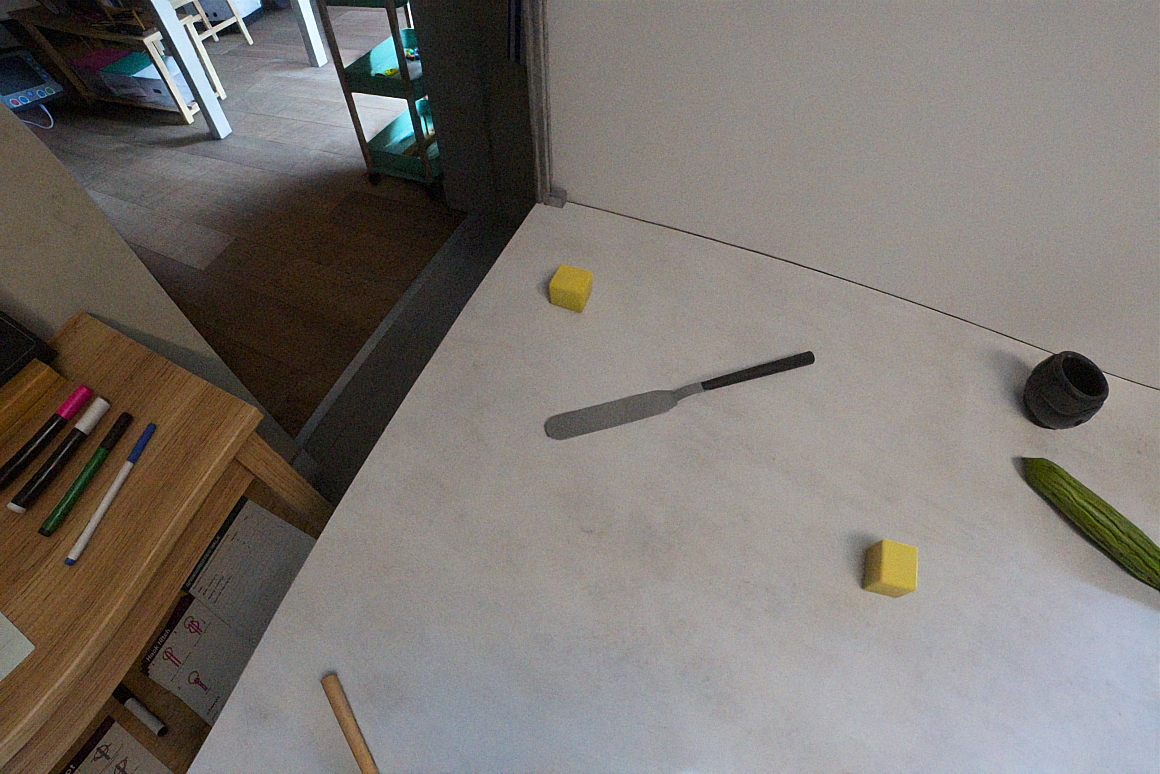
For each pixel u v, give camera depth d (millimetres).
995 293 546
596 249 649
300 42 2807
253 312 1567
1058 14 332
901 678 377
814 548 443
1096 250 451
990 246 506
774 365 535
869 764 342
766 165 551
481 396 530
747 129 527
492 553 442
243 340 1504
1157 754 336
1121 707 352
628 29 487
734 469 486
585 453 496
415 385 537
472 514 461
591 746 358
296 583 421
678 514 462
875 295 613
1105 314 497
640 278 621
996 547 435
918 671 379
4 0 2915
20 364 479
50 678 340
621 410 516
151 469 449
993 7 346
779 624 407
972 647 386
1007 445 496
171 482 443
